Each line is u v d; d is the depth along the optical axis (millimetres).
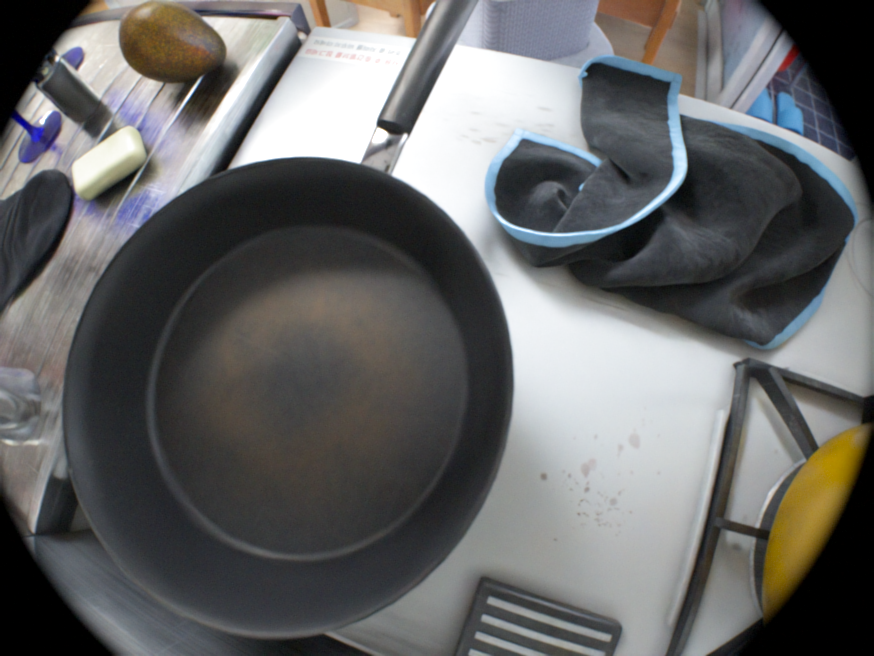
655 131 279
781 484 228
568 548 235
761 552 218
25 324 294
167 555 192
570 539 237
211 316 263
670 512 234
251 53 352
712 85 1222
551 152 302
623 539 233
